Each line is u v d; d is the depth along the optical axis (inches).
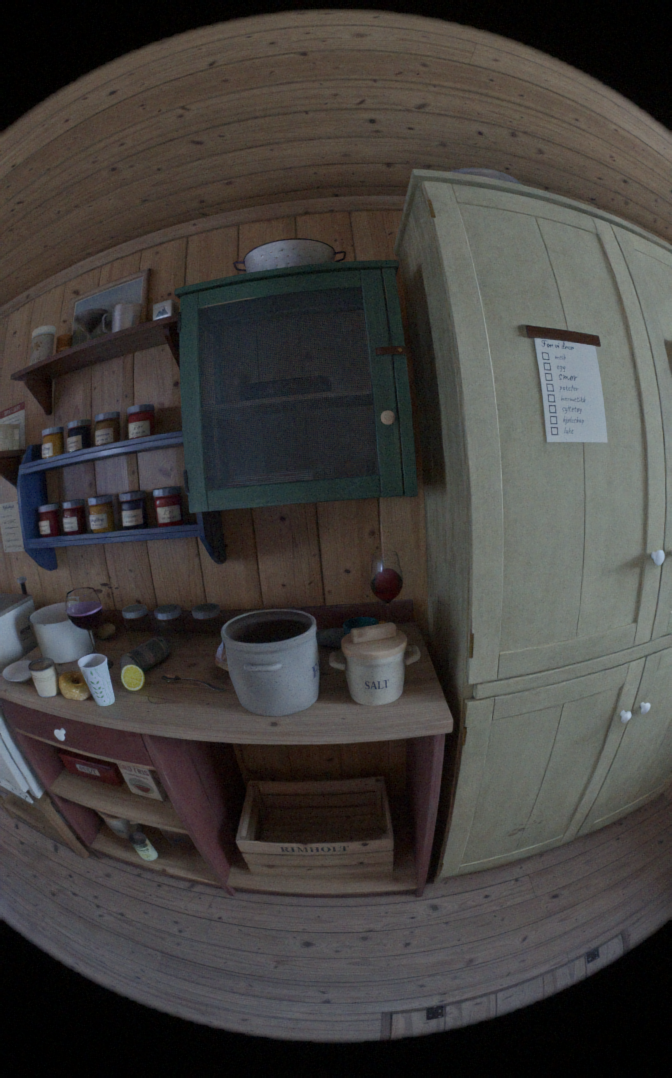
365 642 33.82
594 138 15.40
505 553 29.89
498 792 33.95
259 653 30.96
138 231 40.43
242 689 32.26
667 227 27.18
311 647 33.24
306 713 32.68
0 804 36.37
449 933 27.20
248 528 49.29
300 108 20.82
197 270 43.95
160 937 23.83
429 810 32.29
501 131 21.84
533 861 37.17
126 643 47.14
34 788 34.44
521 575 30.14
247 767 55.16
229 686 37.48
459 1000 10.10
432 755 31.40
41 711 32.07
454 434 31.13
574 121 13.80
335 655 35.06
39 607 52.06
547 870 34.07
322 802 50.68
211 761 44.82
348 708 33.04
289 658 31.58
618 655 30.93
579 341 26.65
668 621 30.43
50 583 51.28
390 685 32.65
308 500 35.40
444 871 36.42
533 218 25.02
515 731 32.54
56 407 47.08
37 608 52.12
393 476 34.88
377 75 14.71
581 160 21.96
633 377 27.14
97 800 36.00
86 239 36.88
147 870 38.46
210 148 25.81
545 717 32.30
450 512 35.08
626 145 12.68
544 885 31.10
